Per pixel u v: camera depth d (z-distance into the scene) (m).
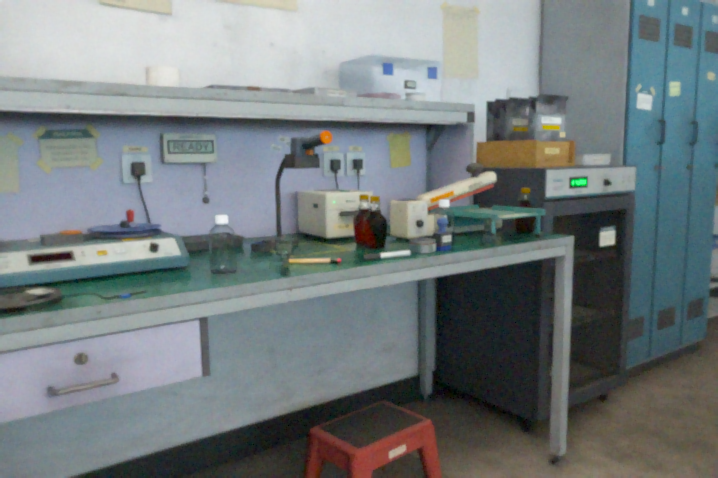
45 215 1.653
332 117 1.900
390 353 2.526
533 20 2.833
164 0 1.830
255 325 2.135
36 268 1.278
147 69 1.659
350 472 1.723
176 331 1.214
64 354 1.094
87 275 1.330
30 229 1.635
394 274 1.531
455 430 2.341
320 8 2.154
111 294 1.193
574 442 2.230
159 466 1.968
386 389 2.518
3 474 1.710
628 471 2.021
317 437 1.837
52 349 1.081
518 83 2.818
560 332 2.000
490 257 1.740
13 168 1.594
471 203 2.312
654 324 2.883
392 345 2.528
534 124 2.209
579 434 2.293
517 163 2.255
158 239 1.465
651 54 2.616
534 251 1.856
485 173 2.126
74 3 1.689
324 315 2.306
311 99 1.846
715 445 2.193
